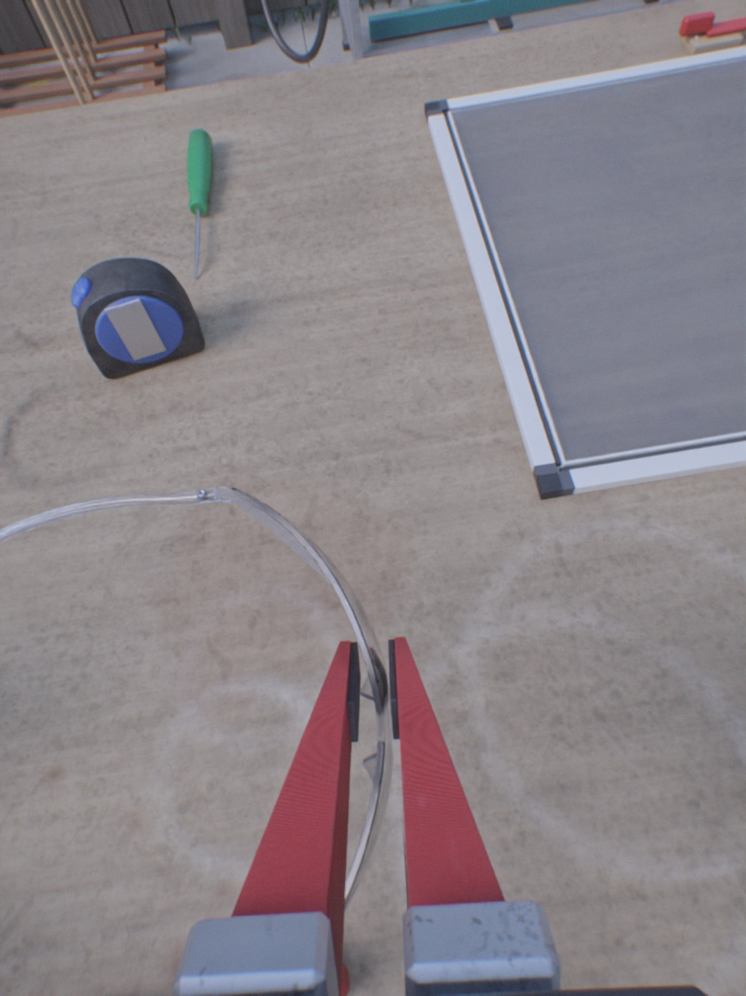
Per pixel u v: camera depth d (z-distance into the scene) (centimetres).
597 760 31.7
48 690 35.5
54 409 44.5
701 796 30.6
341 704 16.6
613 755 31.7
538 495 38.5
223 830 31.6
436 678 34.1
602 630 34.5
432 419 41.6
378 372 43.7
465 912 10.0
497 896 10.6
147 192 54.4
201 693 34.7
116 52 226.3
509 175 51.4
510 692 33.5
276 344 45.6
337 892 12.3
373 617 35.9
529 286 46.2
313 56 185.6
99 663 35.9
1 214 54.5
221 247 50.6
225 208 52.7
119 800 32.6
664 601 35.0
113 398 44.5
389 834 30.9
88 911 30.5
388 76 59.1
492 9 180.9
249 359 45.2
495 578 36.4
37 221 53.7
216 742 33.5
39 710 35.0
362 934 29.2
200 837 31.5
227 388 44.1
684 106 53.4
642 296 44.9
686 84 55.0
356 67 60.2
